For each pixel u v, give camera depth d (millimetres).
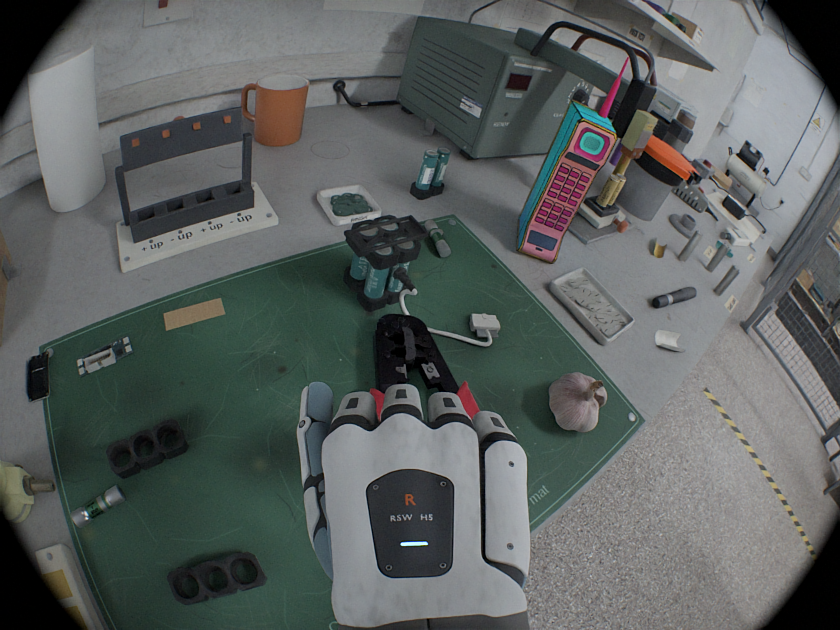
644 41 1041
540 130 682
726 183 1891
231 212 437
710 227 831
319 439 180
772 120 2940
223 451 281
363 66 664
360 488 137
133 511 225
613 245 611
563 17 815
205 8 423
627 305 519
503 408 368
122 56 392
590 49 960
